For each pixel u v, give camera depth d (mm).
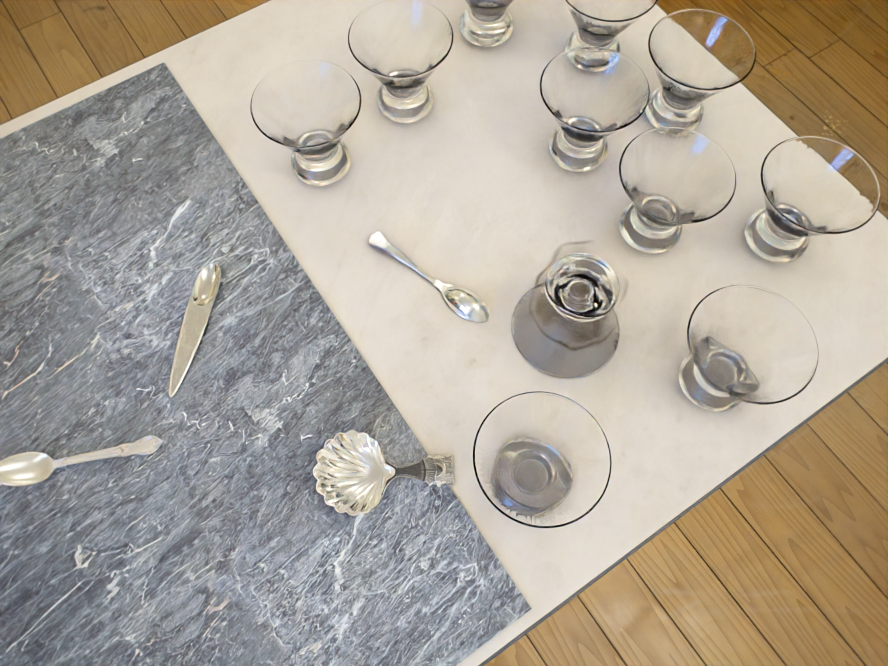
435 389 650
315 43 816
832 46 1791
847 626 1255
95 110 775
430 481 611
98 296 685
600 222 721
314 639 565
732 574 1289
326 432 632
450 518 602
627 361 661
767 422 638
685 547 1308
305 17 832
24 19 1825
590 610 1265
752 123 771
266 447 626
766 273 698
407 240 713
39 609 573
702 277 696
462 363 660
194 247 707
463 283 694
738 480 1357
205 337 668
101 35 1804
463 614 572
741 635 1249
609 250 708
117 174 741
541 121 772
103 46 1789
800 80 1747
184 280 692
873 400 1421
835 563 1297
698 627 1254
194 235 712
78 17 1828
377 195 734
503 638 567
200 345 665
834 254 707
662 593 1276
